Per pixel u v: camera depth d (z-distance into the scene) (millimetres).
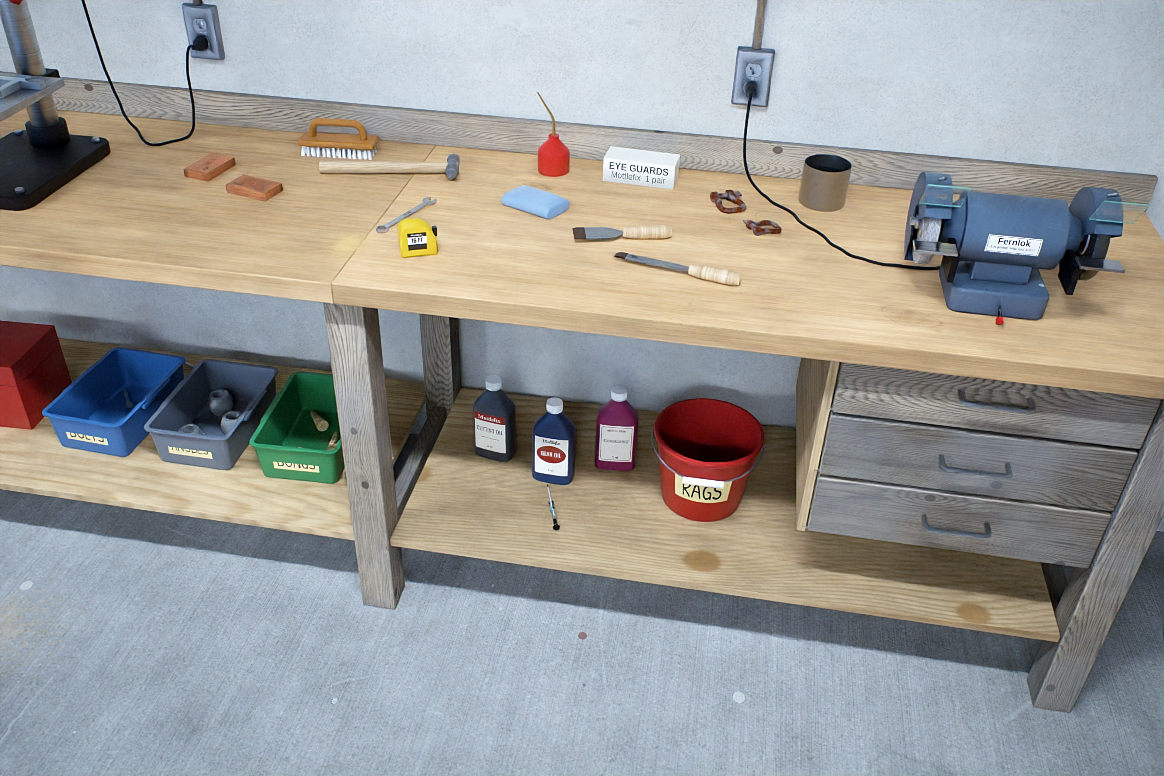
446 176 2295
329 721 2173
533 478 2501
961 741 2176
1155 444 1829
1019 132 2215
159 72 2481
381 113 2417
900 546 2341
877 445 1947
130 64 2482
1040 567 2298
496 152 2416
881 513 2037
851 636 2405
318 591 2475
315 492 2437
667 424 2428
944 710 2240
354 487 2227
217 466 2485
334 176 2278
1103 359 1748
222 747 2114
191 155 2351
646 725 2187
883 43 2160
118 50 2467
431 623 2402
